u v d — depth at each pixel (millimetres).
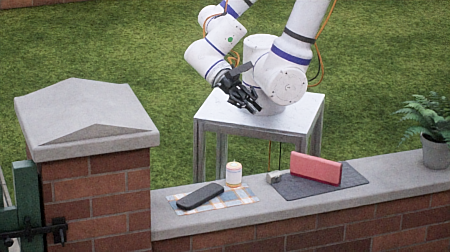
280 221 3314
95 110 2939
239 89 3534
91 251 3049
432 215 3538
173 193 3348
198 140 3909
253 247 3324
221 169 4330
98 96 3054
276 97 3652
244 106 3496
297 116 3886
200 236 3230
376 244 3506
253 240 3311
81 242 3022
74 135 2843
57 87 3107
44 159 2827
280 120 3851
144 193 3020
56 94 3067
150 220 3071
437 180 3462
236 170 3355
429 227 3559
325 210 3332
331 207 3335
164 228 3149
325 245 3427
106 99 3050
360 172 3507
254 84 3852
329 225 3393
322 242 3416
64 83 3118
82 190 2943
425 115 3446
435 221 3556
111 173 2951
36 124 2931
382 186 3418
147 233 3089
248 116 3877
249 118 3861
